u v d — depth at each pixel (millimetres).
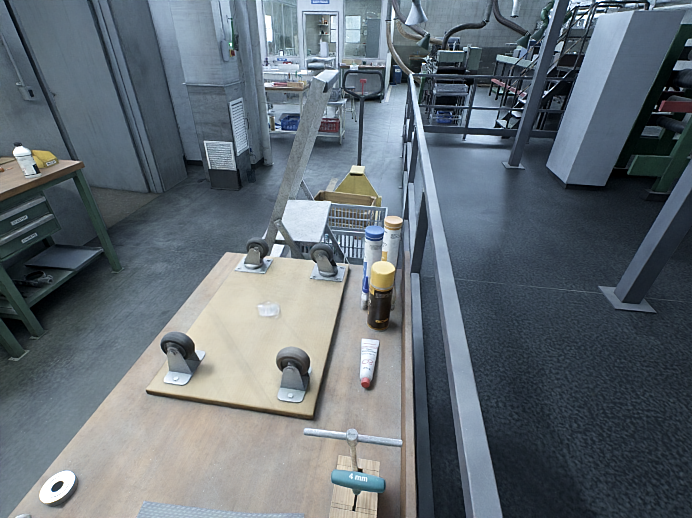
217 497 627
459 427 563
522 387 1835
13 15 2302
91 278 2597
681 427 1659
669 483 1449
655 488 1432
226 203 3773
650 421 1682
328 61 6854
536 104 4476
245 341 917
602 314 2330
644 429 1647
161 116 3839
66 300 2381
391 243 1075
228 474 659
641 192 4046
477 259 2886
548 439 1600
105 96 3430
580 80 4072
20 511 605
